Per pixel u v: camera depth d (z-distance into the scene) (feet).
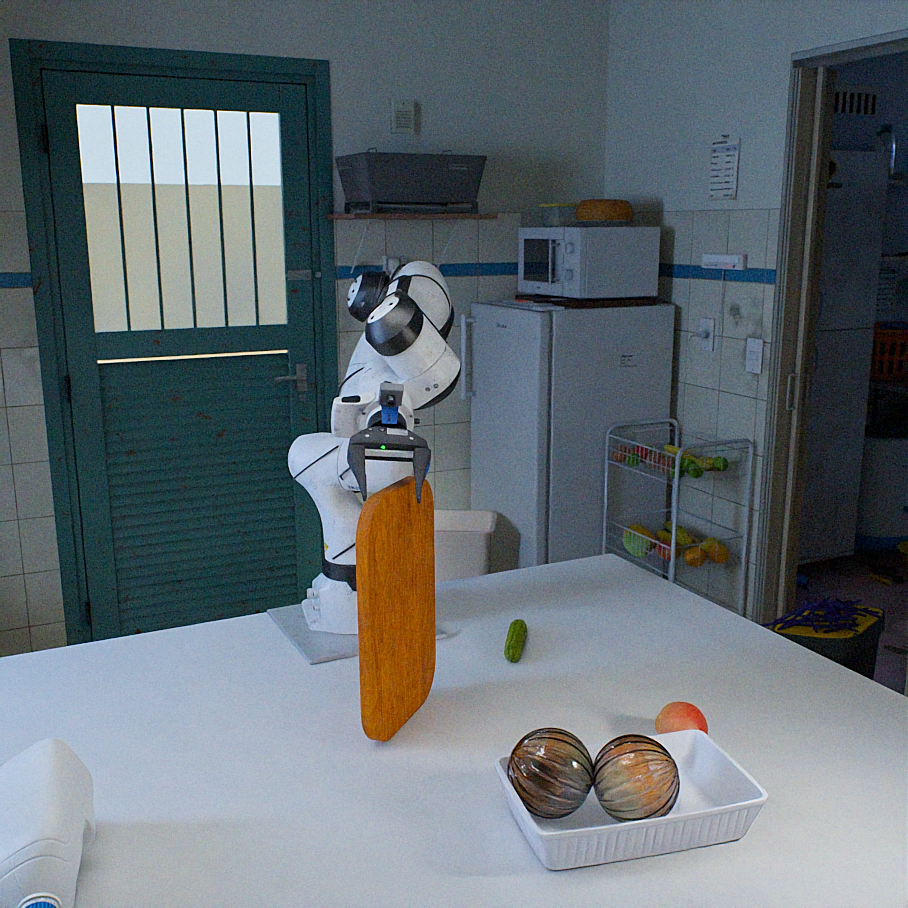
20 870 3.739
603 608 7.018
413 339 5.194
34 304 11.100
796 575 11.892
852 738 5.226
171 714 5.511
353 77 12.119
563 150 13.525
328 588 6.516
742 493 11.956
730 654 6.257
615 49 13.369
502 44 12.846
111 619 12.209
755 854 4.264
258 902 3.972
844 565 15.814
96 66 10.907
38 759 4.186
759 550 11.744
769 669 6.043
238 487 12.597
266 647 6.387
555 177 13.557
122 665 6.131
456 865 4.198
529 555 12.489
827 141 10.760
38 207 10.916
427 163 11.637
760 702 5.625
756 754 5.071
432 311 5.885
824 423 14.588
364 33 12.067
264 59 11.608
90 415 11.620
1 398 11.165
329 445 6.360
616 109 13.481
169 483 12.225
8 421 11.245
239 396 12.347
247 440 12.566
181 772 4.923
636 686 5.826
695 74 11.987
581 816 4.489
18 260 10.955
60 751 4.246
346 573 6.441
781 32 10.691
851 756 5.048
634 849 4.197
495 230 13.325
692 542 12.462
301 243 12.264
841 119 13.766
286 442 12.741
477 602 7.139
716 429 12.272
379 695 5.047
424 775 4.888
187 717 5.476
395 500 5.063
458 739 5.230
